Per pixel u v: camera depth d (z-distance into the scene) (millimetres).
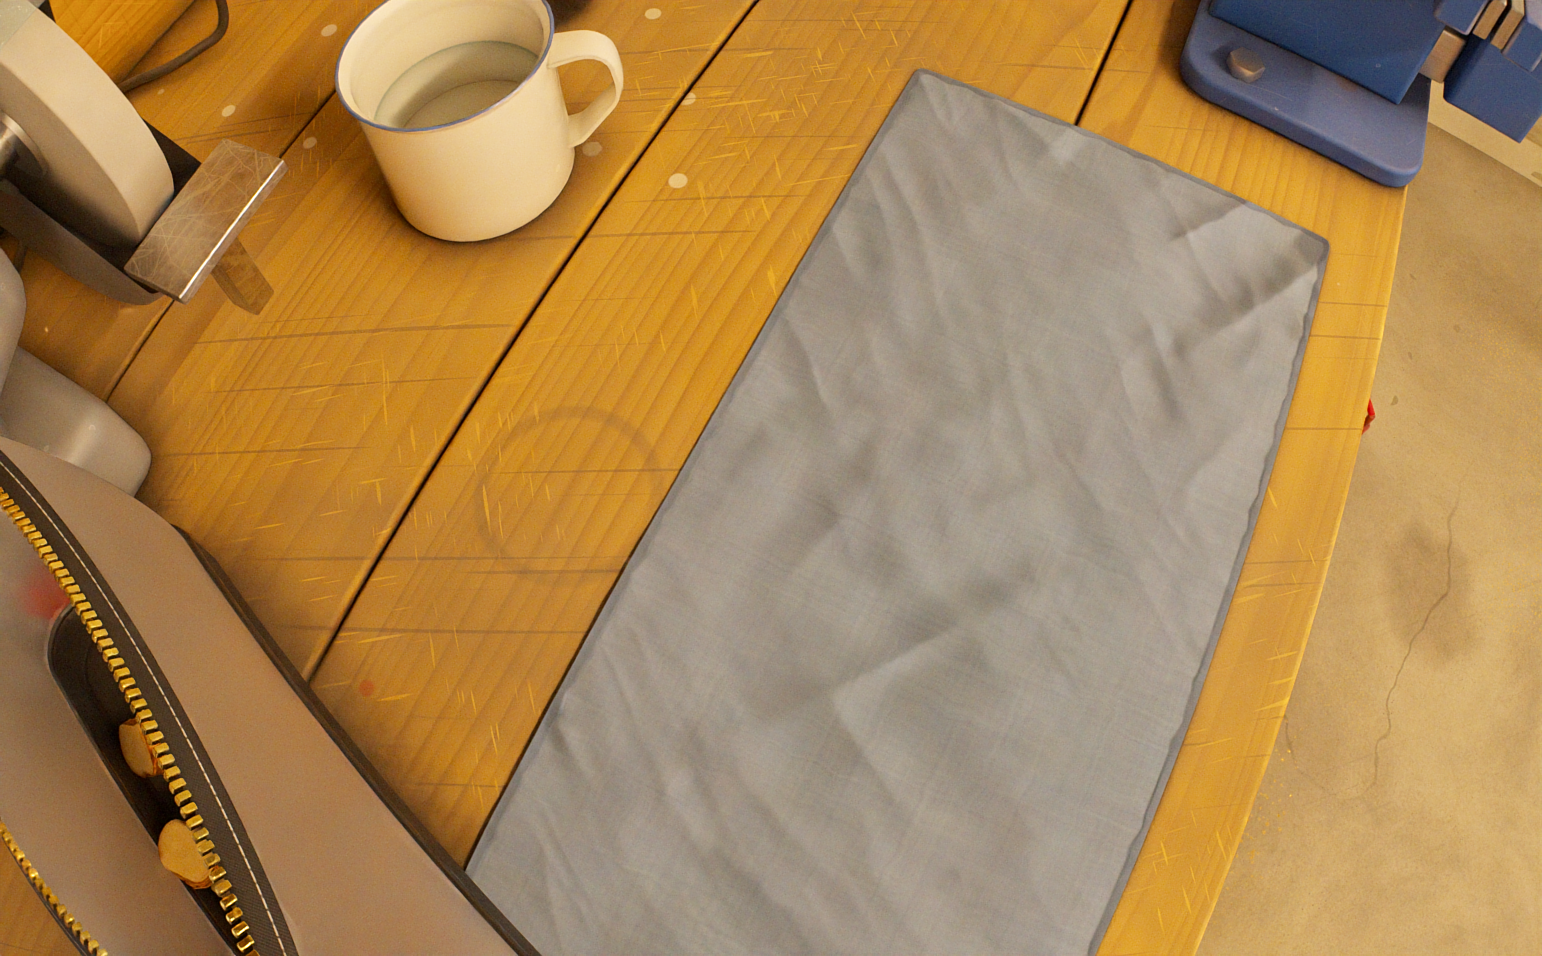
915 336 428
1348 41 450
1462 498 1380
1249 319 434
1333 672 1289
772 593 389
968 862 354
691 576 391
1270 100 464
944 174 458
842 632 384
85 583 240
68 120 284
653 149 463
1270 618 387
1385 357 1462
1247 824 1220
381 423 414
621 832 357
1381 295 442
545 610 387
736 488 404
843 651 381
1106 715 373
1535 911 1159
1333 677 1287
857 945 344
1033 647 382
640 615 385
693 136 466
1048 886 351
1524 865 1184
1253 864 1202
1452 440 1413
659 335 429
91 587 241
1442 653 1296
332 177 460
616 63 403
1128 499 403
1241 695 376
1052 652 381
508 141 398
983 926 346
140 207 334
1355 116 463
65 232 339
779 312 432
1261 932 1170
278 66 489
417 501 403
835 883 352
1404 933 1160
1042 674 378
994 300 435
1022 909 348
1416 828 1211
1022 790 363
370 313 432
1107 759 367
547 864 353
